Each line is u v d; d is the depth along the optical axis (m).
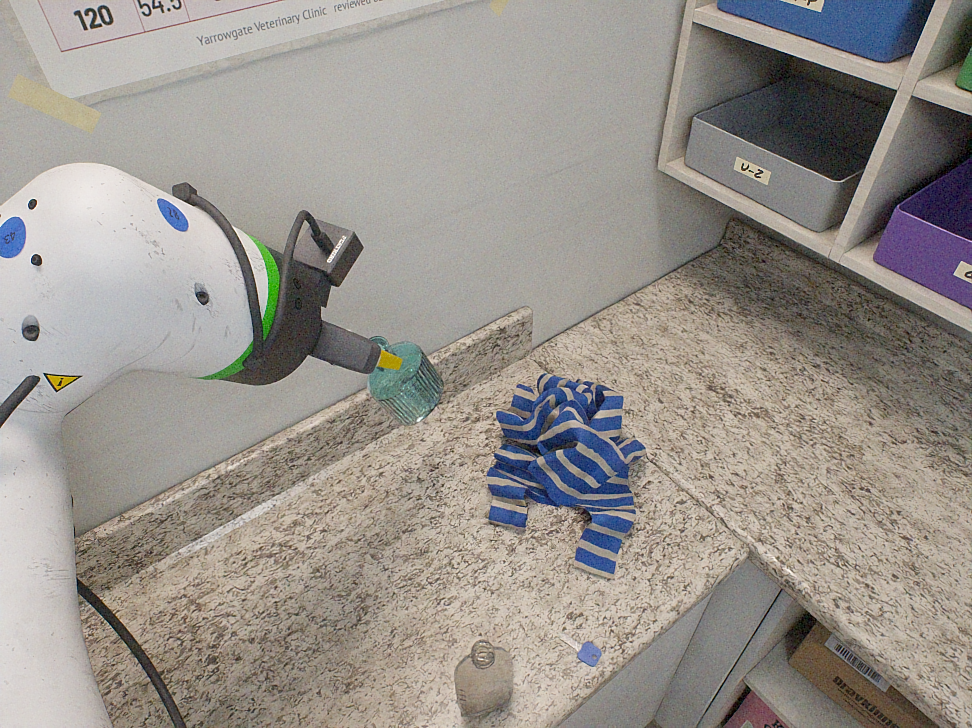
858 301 1.127
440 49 0.699
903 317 1.075
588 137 0.913
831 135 1.034
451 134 0.769
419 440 0.972
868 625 0.768
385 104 0.696
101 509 0.766
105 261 0.320
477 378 1.030
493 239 0.912
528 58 0.775
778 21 0.788
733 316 1.150
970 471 0.915
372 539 0.859
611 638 0.763
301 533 0.867
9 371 0.339
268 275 0.426
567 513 0.880
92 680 0.337
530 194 0.907
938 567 0.816
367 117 0.691
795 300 1.177
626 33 0.847
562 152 0.899
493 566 0.829
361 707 0.716
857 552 0.833
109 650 0.764
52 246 0.314
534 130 0.845
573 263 1.057
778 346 1.096
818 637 1.057
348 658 0.753
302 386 0.850
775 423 0.981
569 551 0.841
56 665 0.318
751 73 1.009
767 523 0.864
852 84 0.996
